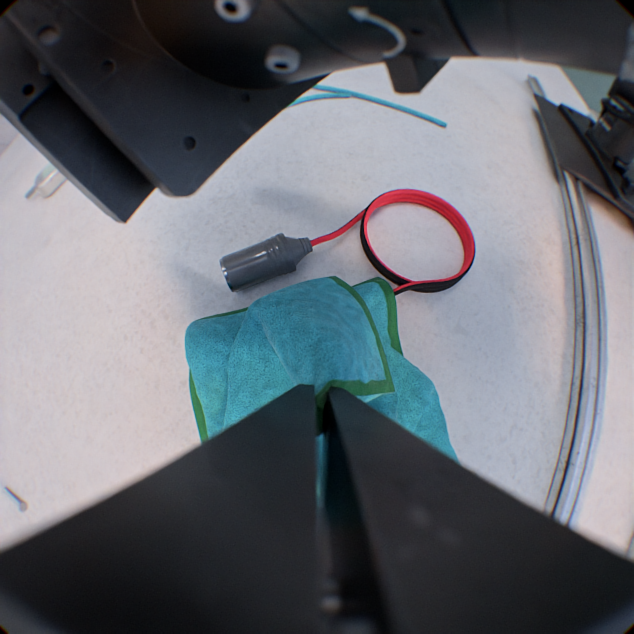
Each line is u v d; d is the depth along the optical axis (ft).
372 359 0.415
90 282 0.624
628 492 0.375
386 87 0.864
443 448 0.442
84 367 0.549
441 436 0.456
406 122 0.776
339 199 0.665
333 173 0.696
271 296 0.434
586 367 0.455
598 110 1.709
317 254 0.615
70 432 0.497
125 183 0.201
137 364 0.549
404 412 0.461
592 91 1.571
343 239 0.625
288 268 0.553
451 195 0.665
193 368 0.455
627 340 0.513
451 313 0.561
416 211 0.648
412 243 0.618
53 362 0.555
